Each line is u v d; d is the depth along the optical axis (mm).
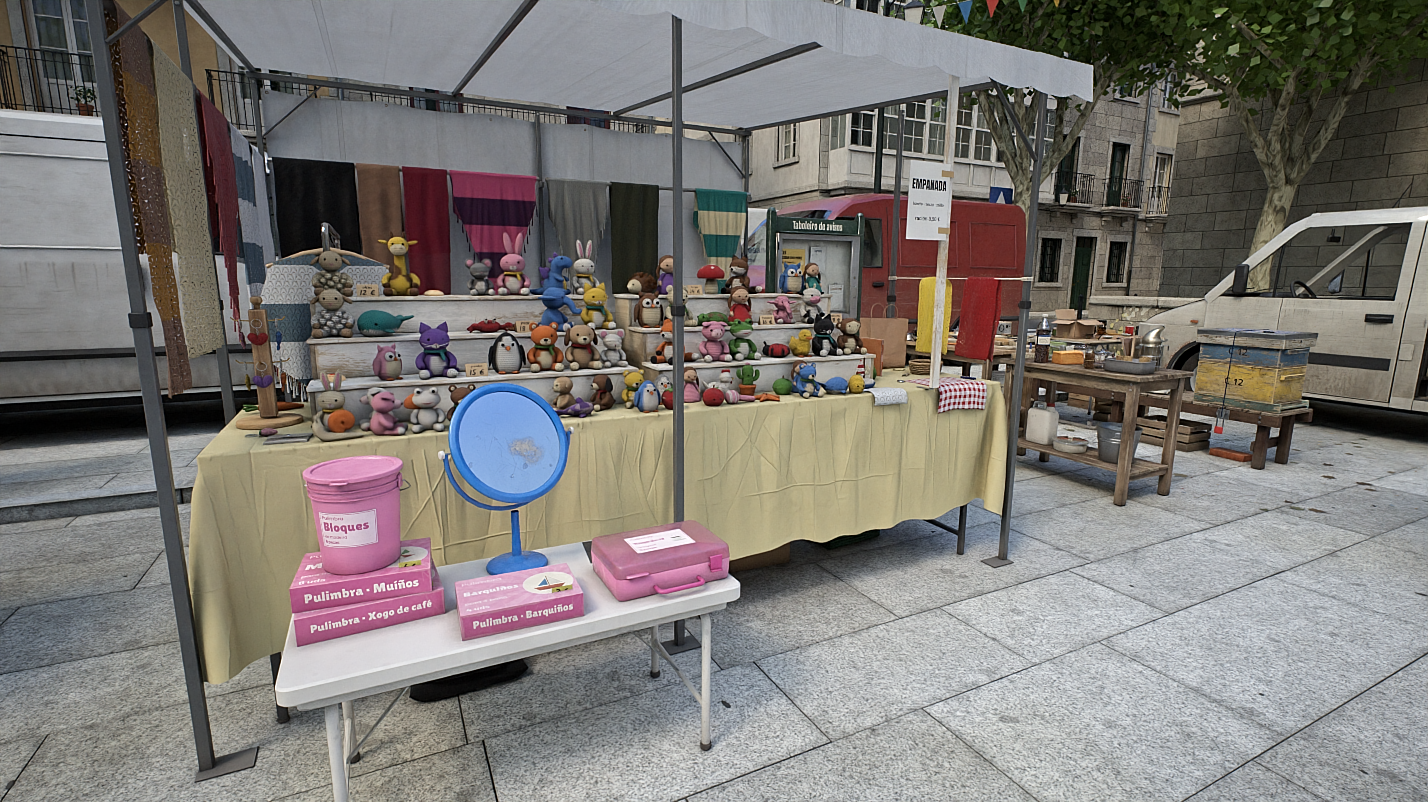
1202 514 3827
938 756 1872
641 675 2242
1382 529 3617
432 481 2005
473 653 1495
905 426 2860
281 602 1881
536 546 2189
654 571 1726
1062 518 3747
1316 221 5921
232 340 5003
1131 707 2093
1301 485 4389
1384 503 4043
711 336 2674
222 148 2499
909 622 2602
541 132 4356
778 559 3116
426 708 2061
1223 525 3659
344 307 2325
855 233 5551
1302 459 5029
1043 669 2294
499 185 4225
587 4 2204
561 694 2137
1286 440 4856
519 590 1628
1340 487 4352
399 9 2359
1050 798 1723
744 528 2548
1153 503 4010
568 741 1920
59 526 3509
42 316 4500
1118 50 11802
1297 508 3932
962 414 2998
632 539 1859
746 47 2658
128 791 1720
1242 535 3517
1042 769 1825
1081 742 1933
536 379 2333
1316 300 5898
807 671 2272
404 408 2154
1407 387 5404
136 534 3413
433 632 1551
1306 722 2027
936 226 2683
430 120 4053
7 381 4481
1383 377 5529
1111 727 1998
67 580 2895
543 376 2334
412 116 4006
